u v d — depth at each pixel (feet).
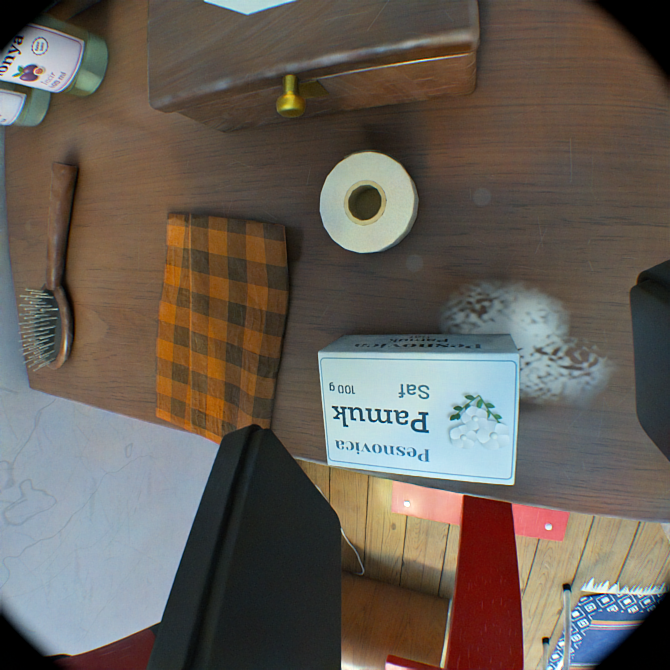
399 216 0.714
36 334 1.161
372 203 0.779
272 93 0.661
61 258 1.153
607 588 3.210
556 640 3.522
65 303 1.184
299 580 0.169
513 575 1.840
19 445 1.457
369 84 0.632
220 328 0.983
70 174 1.056
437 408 0.660
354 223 0.749
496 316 0.746
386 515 3.965
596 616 3.279
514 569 1.880
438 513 3.693
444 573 3.854
